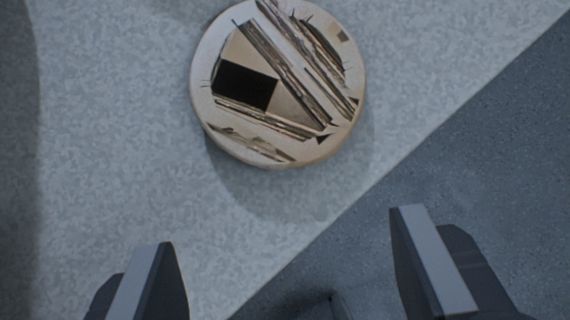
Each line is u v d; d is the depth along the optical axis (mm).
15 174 259
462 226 1145
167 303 114
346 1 261
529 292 1129
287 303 1142
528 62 1173
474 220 1146
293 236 252
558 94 1164
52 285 253
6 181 258
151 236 254
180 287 126
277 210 253
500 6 259
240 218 253
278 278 1147
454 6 259
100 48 263
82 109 260
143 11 264
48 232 256
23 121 261
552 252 1135
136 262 115
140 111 259
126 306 102
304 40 245
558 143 1155
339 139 239
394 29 259
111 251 254
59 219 256
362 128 255
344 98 241
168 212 255
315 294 1142
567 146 1154
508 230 1142
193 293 251
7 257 255
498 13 258
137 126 259
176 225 254
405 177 1158
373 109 256
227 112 242
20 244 255
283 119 240
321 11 247
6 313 253
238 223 253
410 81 257
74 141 259
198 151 257
